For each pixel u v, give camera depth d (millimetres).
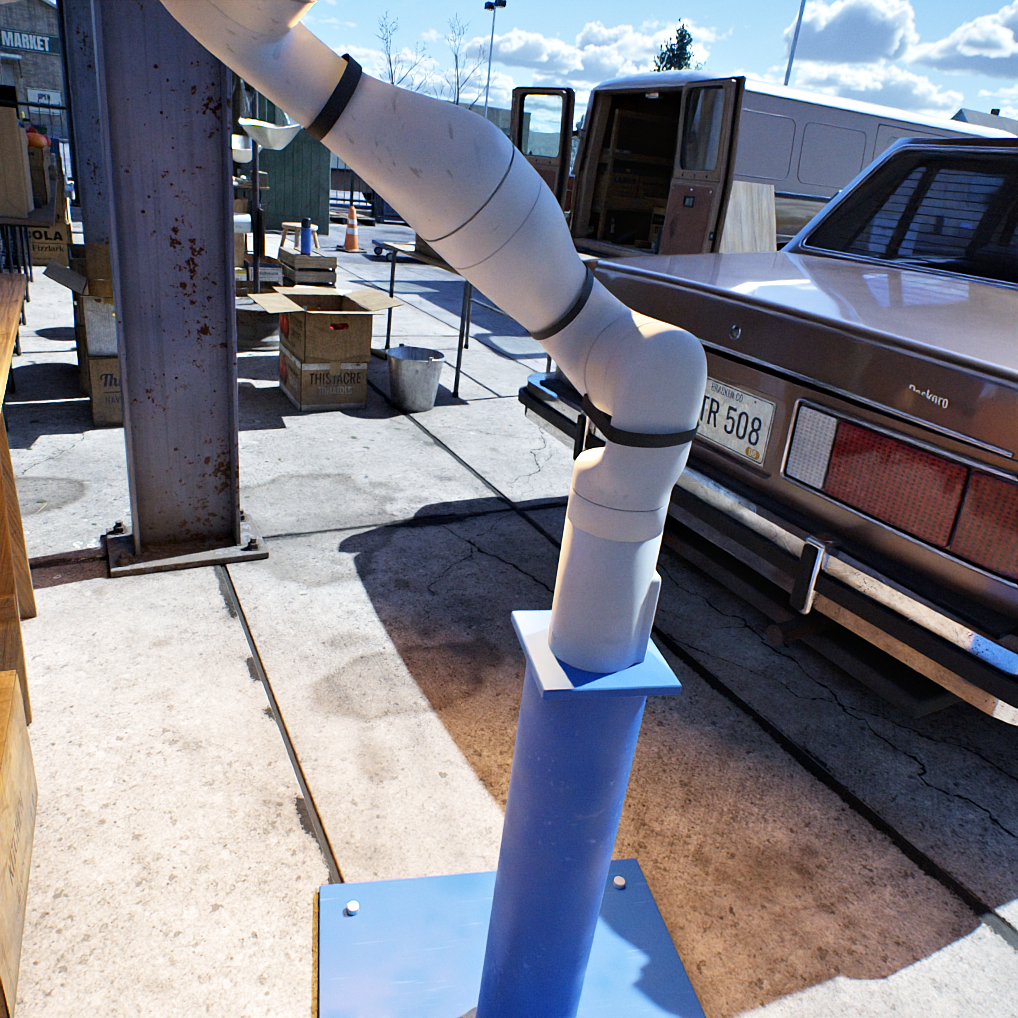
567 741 765
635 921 1204
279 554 2192
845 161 6335
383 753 1506
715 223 5321
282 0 434
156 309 1908
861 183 2703
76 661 1665
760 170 5964
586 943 895
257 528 2281
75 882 1180
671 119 7005
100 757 1419
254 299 3368
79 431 2898
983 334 1529
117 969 1064
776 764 1592
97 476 2544
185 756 1444
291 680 1683
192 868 1225
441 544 2352
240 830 1302
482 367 4448
